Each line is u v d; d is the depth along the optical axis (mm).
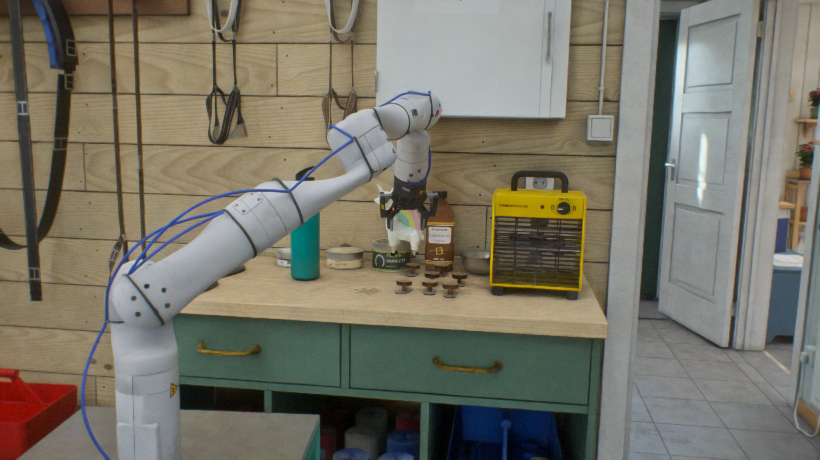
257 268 1854
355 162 1147
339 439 1854
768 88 3784
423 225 1659
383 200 1594
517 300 1570
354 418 2056
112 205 2075
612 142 1850
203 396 2029
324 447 1724
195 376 1575
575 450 1659
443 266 1801
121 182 1957
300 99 1949
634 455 2684
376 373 1506
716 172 4084
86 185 2077
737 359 3840
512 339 1453
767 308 3967
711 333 4126
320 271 1833
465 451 1858
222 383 1562
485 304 1529
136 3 1865
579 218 1563
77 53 1931
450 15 1649
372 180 1955
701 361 3795
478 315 1440
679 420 3017
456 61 1663
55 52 1863
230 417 1288
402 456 1626
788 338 4252
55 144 1919
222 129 1879
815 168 3037
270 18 1927
